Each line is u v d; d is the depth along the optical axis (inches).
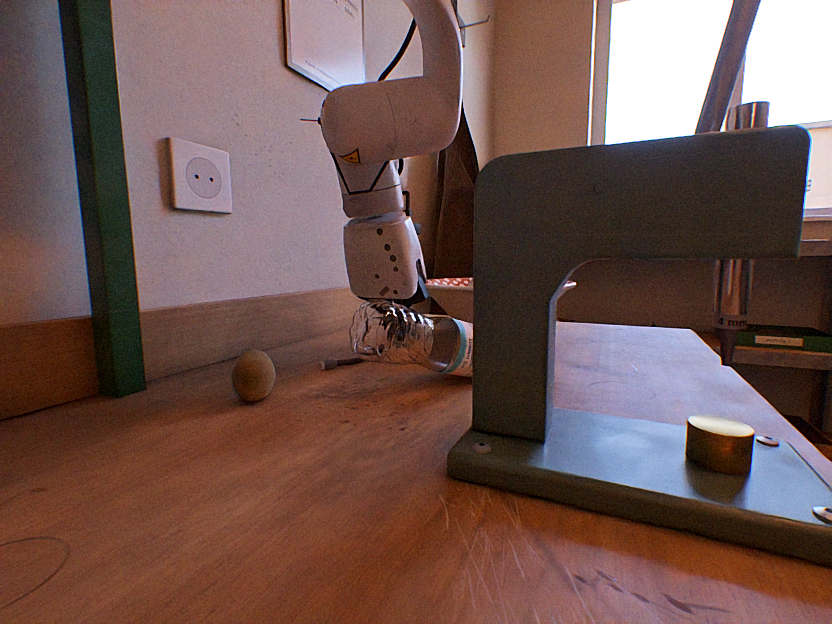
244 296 23.89
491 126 67.87
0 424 13.50
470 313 26.21
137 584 6.83
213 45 21.31
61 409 14.82
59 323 15.12
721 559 7.33
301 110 27.40
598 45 67.13
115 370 15.85
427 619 6.14
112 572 7.09
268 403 15.34
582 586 6.75
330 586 6.77
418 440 12.17
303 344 25.83
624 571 7.06
